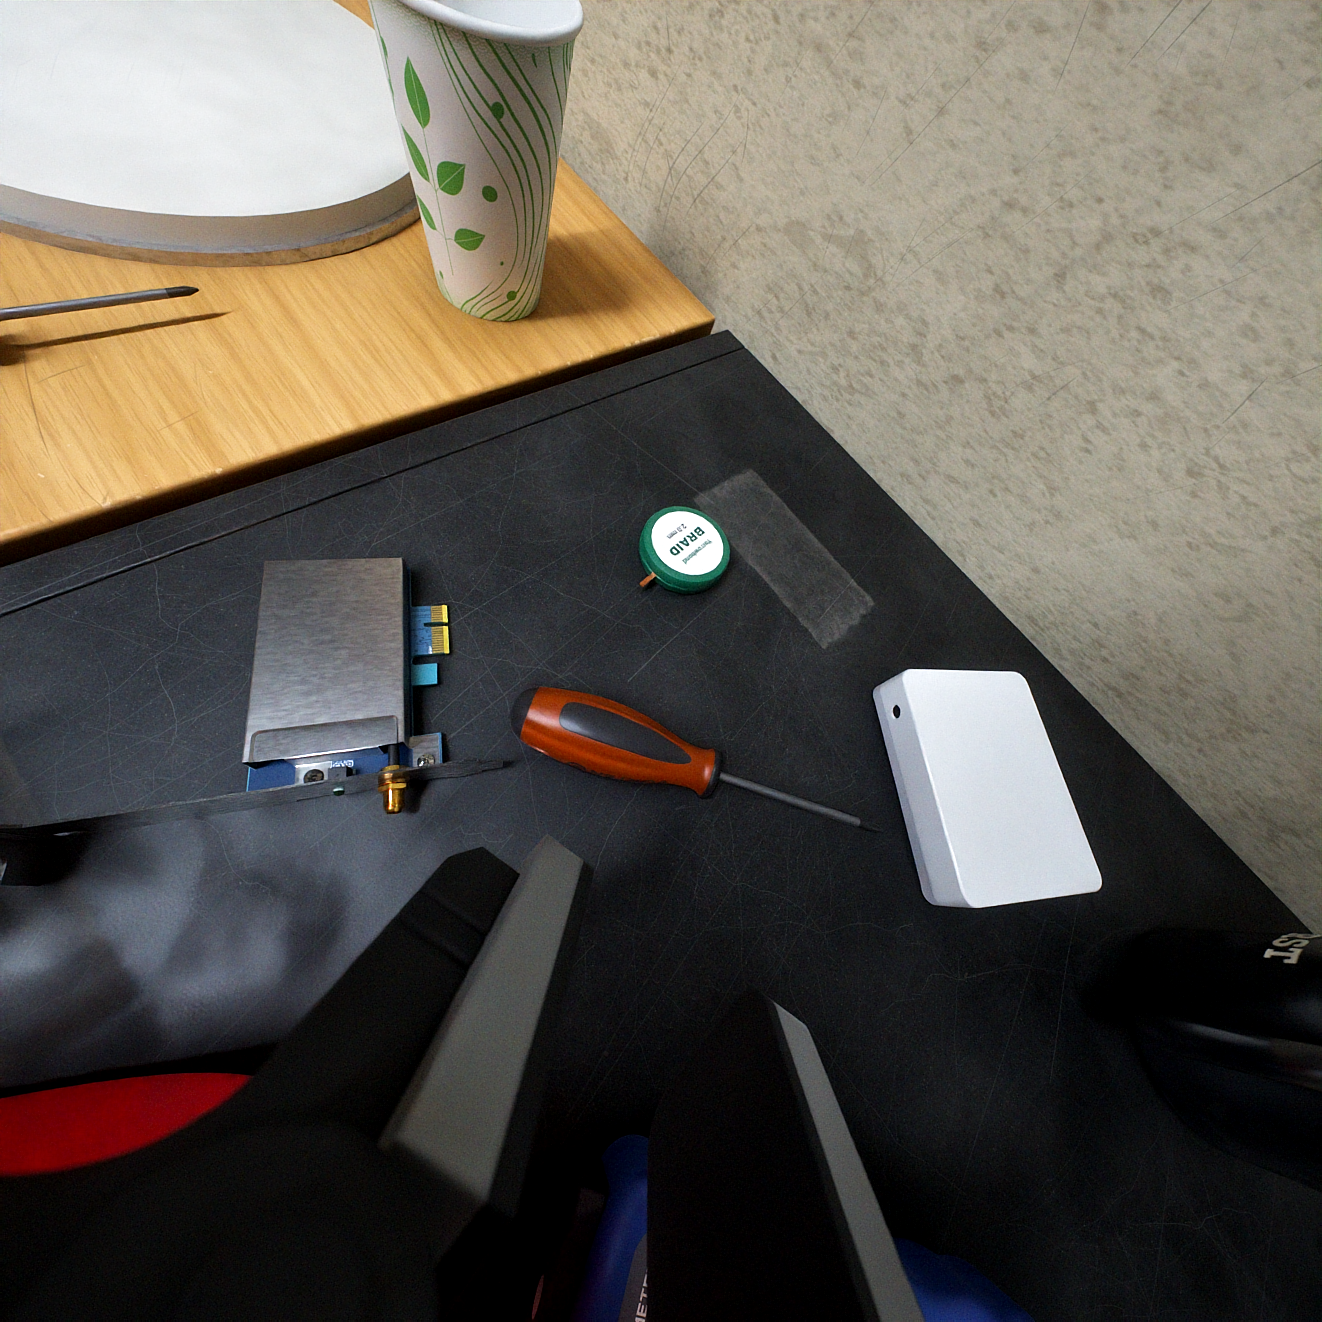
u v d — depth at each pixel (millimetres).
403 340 245
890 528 285
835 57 229
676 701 207
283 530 192
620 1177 123
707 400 287
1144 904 228
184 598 173
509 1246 132
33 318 199
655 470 255
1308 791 238
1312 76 150
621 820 182
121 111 226
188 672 165
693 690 211
